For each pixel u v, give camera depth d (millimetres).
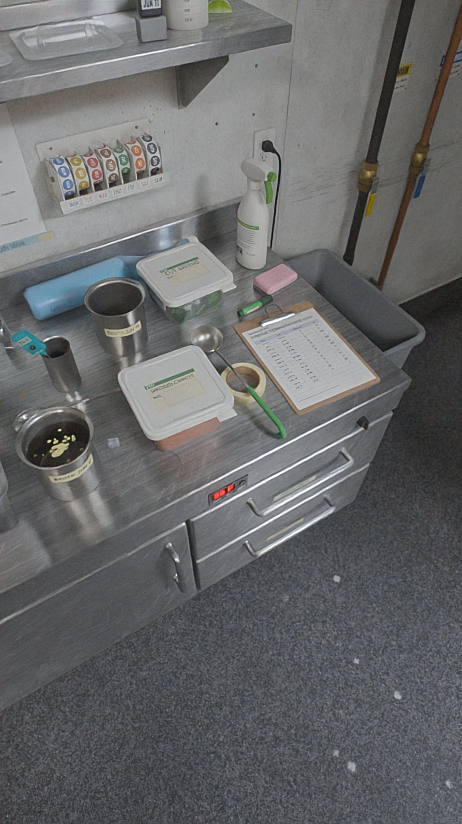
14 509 959
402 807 1390
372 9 1304
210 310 1289
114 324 1119
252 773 1435
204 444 1052
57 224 1265
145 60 877
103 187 1197
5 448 1044
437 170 1899
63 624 1113
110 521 944
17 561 896
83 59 849
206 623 1685
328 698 1551
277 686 1570
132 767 1443
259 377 1134
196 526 1119
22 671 1180
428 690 1565
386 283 2268
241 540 1344
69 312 1302
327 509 1566
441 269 2441
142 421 958
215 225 1482
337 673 1594
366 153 1647
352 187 1724
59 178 1103
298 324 1271
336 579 1777
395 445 2127
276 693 1559
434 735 1493
